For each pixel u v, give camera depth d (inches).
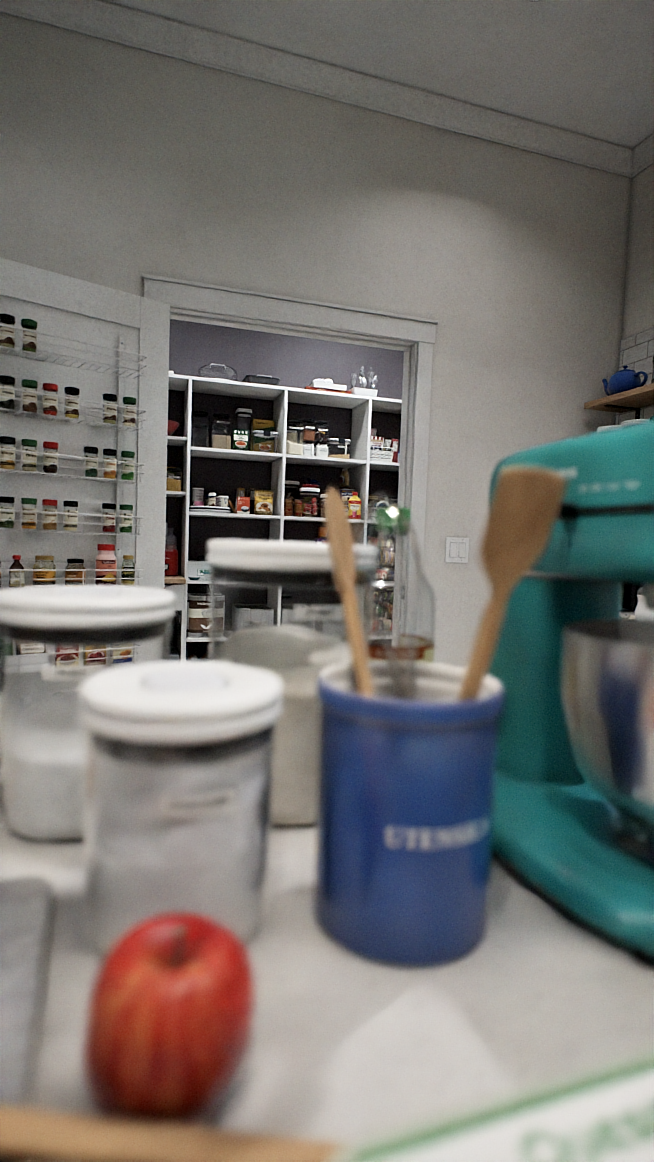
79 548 86.85
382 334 103.63
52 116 87.52
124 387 89.13
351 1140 10.27
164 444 92.98
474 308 109.17
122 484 89.91
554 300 113.92
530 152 110.42
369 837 14.46
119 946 10.98
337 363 180.38
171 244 93.39
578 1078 8.40
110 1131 9.31
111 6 86.57
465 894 14.68
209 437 170.85
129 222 91.44
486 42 90.99
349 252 101.72
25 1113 9.36
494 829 19.50
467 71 96.65
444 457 109.35
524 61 94.28
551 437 115.68
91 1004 10.46
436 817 14.22
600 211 115.60
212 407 170.56
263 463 175.83
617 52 91.98
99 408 86.31
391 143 102.63
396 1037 12.44
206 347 169.02
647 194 113.62
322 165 99.44
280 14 87.42
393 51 93.25
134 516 86.67
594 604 22.66
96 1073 10.01
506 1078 11.58
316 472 180.67
